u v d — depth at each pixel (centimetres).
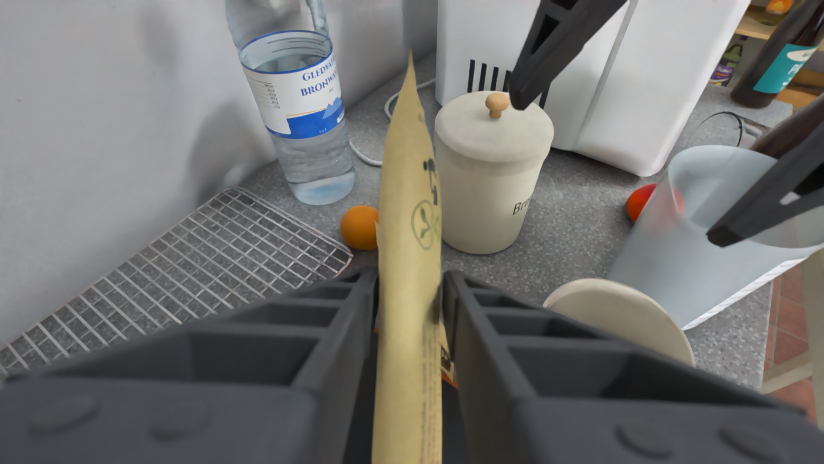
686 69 37.2
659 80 39.1
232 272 40.4
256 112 47.3
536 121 33.2
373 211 39.6
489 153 30.8
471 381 6.3
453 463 28.6
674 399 5.1
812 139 8.0
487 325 6.3
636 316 30.5
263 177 50.2
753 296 37.8
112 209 38.3
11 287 34.2
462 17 47.1
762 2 184.4
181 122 40.1
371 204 46.7
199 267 38.7
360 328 7.5
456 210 37.2
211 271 40.5
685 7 34.2
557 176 49.7
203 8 37.0
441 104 58.6
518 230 41.1
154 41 34.8
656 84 39.5
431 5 67.4
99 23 31.0
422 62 70.5
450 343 8.6
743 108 59.4
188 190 44.4
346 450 29.2
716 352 34.1
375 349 34.4
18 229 32.7
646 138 43.7
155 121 38.0
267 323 6.9
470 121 33.0
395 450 7.8
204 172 45.0
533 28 10.7
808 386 117.7
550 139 32.4
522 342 5.7
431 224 9.9
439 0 48.3
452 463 28.6
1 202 31.0
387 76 66.0
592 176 49.6
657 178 49.2
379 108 60.6
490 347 5.4
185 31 36.6
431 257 9.8
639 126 43.3
